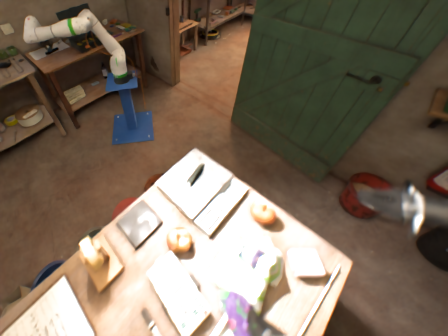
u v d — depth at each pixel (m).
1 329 0.693
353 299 1.283
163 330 0.657
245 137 2.235
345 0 1.146
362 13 1.113
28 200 1.945
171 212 0.911
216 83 2.953
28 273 1.533
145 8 2.590
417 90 1.203
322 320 0.642
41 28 1.639
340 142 1.498
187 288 0.692
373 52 1.126
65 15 2.213
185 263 0.776
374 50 1.120
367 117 1.298
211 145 2.200
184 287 0.696
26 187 2.043
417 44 1.003
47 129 2.597
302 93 1.571
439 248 1.300
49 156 2.291
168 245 0.781
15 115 2.342
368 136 1.502
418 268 1.357
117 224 0.896
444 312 1.211
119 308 0.704
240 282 0.690
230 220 0.867
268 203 0.901
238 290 0.694
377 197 0.554
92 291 0.742
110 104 2.835
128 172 2.060
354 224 1.567
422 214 0.478
